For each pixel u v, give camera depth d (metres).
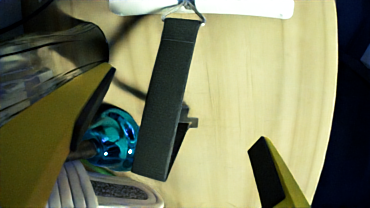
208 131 0.222
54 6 0.228
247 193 0.237
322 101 0.171
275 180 0.069
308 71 0.167
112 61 0.228
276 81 0.180
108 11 0.207
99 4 0.207
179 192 0.272
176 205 0.286
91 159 0.212
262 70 0.181
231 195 0.246
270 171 0.073
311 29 0.153
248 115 0.201
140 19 0.200
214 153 0.230
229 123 0.211
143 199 0.224
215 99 0.206
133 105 0.241
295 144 0.195
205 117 0.217
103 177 0.231
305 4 0.147
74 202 0.142
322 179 1.095
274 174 0.071
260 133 0.204
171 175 0.264
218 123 0.215
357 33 0.656
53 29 0.242
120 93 0.241
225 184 0.242
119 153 0.220
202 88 0.206
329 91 0.166
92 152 0.202
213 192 0.253
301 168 0.202
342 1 0.730
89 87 0.055
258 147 0.087
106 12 0.208
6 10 0.228
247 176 0.228
